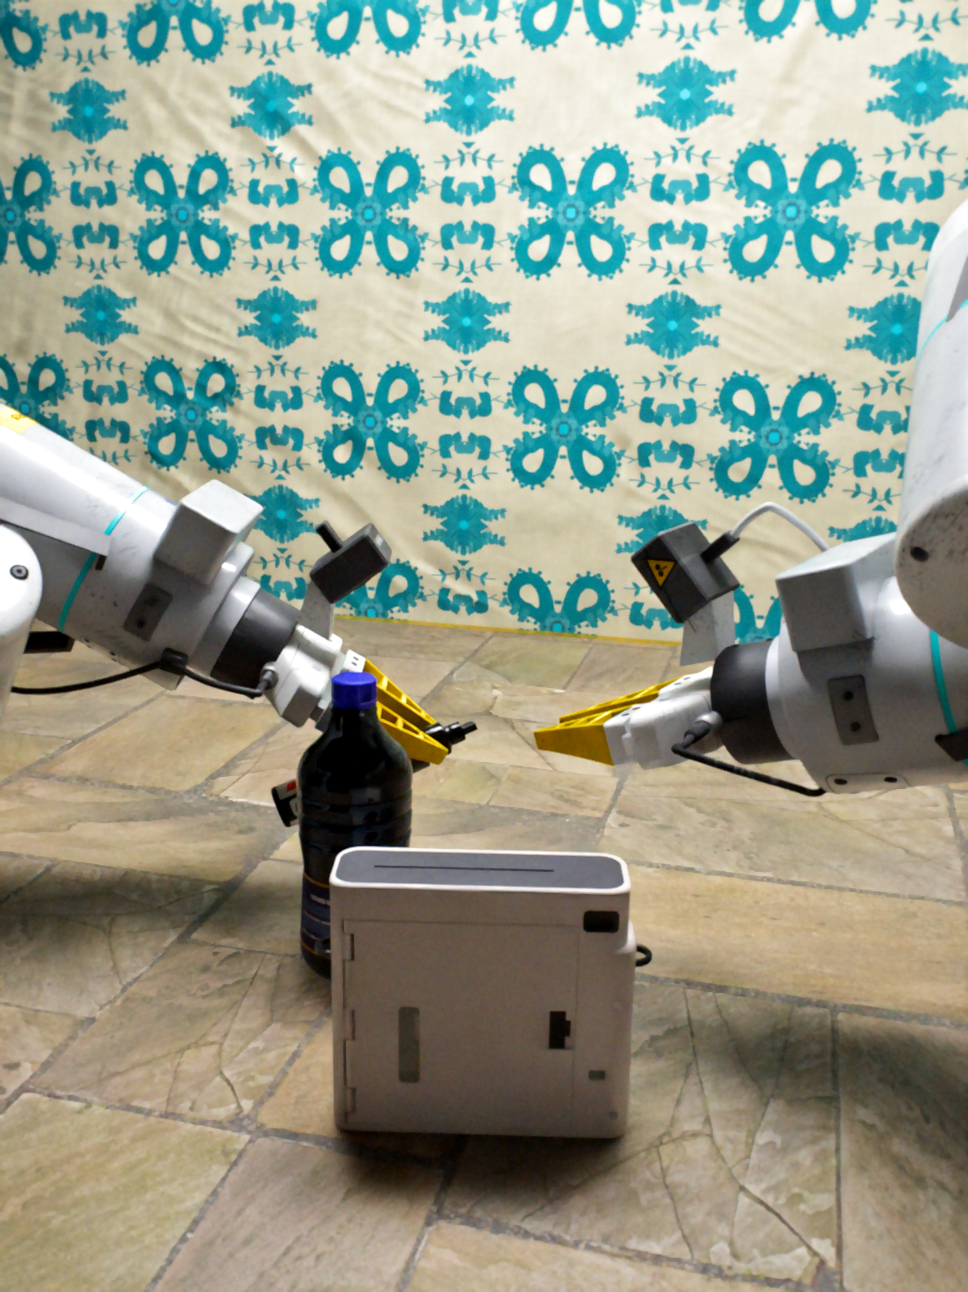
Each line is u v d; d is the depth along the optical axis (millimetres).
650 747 584
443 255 1320
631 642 1368
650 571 606
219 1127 540
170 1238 474
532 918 510
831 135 1195
